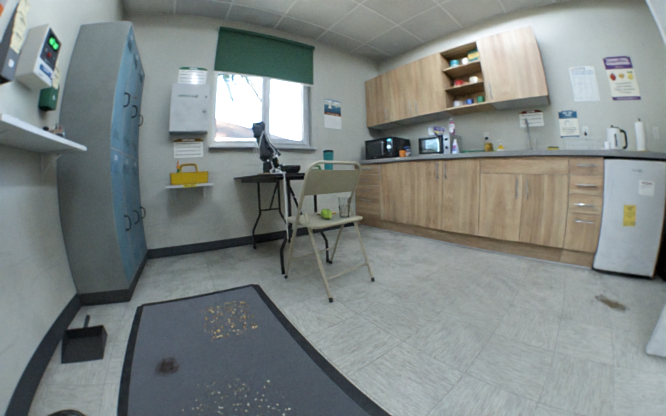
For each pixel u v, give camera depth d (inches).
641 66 25.25
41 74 12.99
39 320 13.50
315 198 69.20
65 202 28.99
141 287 47.10
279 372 27.10
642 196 26.73
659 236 21.38
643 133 29.45
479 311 38.95
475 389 20.82
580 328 23.72
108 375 17.10
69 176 29.44
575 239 45.82
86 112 30.55
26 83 11.24
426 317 40.14
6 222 10.20
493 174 67.78
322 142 113.32
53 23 12.75
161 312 37.81
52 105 20.02
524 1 53.49
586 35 40.86
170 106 66.04
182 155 75.35
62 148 23.25
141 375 20.02
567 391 13.82
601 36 35.58
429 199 90.11
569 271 45.10
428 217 91.10
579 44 44.83
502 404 16.92
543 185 54.08
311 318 42.25
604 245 37.04
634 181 28.79
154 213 70.11
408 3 73.35
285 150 101.83
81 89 28.47
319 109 110.85
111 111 34.78
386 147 112.13
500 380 20.91
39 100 16.77
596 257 39.05
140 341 27.20
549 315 30.96
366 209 121.45
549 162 51.80
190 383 21.84
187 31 68.43
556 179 50.45
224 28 76.01
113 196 38.05
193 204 79.43
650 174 24.04
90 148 32.53
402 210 102.05
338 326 39.50
